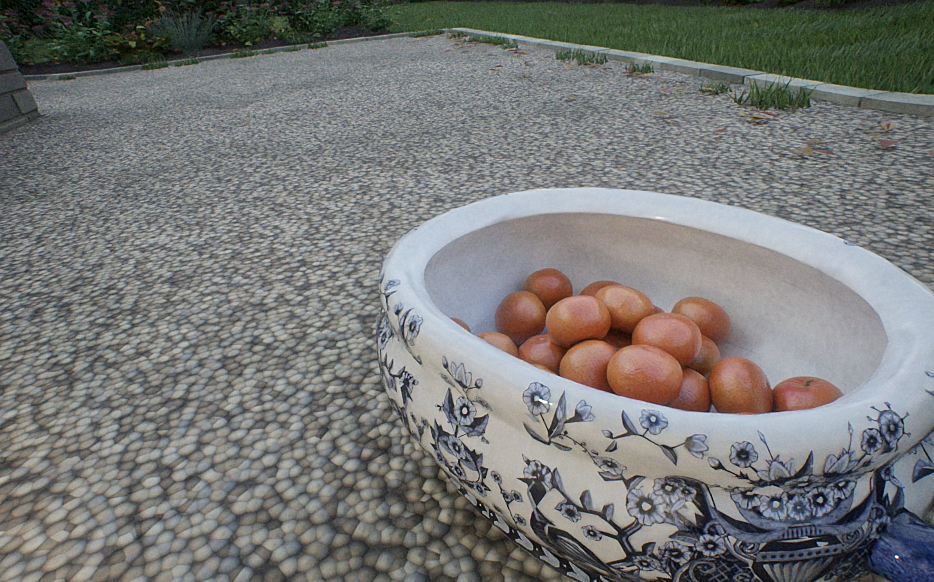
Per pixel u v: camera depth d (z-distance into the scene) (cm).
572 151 149.6
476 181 133.7
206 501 53.9
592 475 34.2
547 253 72.1
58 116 280.7
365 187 136.1
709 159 134.7
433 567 46.0
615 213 63.1
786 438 29.6
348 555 47.6
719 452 30.1
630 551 33.8
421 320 42.7
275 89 294.3
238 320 84.1
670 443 30.8
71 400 69.6
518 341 64.8
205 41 540.9
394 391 47.9
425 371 43.7
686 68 241.9
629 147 148.7
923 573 30.6
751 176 122.1
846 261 46.9
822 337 55.0
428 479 54.3
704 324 58.3
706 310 58.6
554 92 225.5
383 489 53.6
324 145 176.7
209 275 98.8
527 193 65.8
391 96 246.8
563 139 161.0
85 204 142.8
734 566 32.0
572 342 54.7
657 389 46.8
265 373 71.7
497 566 45.7
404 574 45.7
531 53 344.3
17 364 78.0
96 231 123.9
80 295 95.9
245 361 74.4
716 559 32.0
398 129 188.7
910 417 30.6
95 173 170.5
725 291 63.1
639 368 47.2
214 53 513.3
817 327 55.4
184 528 51.2
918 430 31.1
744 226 55.0
